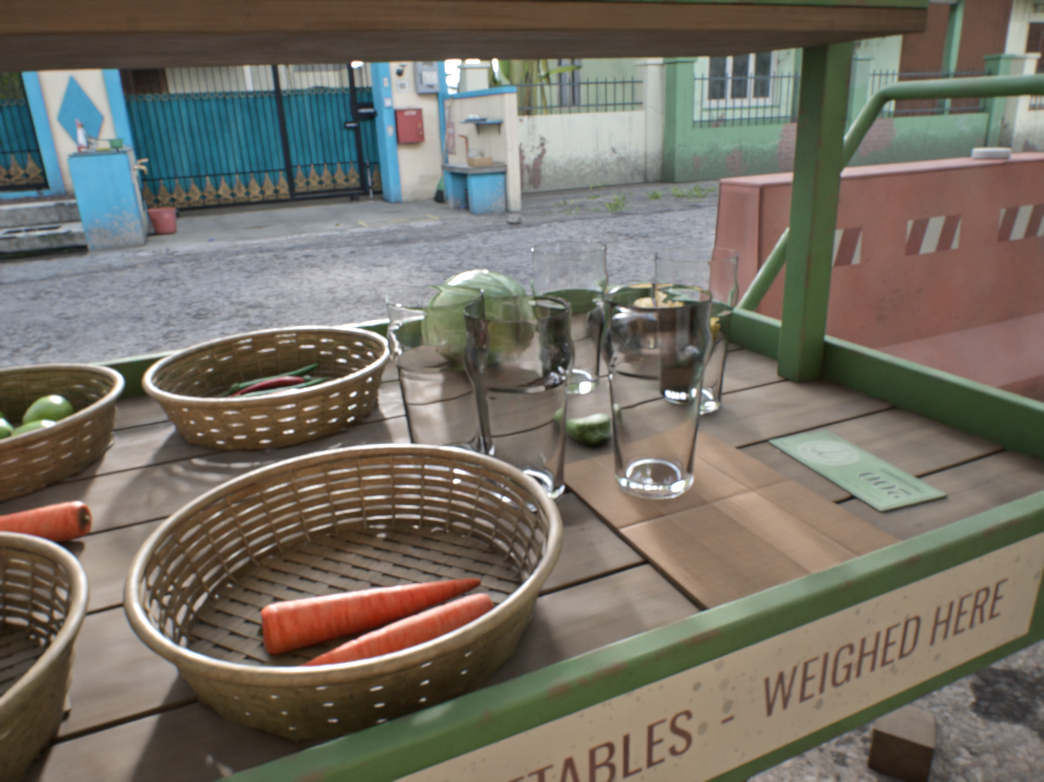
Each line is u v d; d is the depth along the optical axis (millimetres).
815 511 574
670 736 397
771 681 419
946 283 2023
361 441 751
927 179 1897
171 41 449
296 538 564
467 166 7445
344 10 443
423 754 332
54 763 380
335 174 8895
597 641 452
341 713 371
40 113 7162
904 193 1877
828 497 603
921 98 1074
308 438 753
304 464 570
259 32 430
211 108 8155
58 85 7191
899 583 442
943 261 1996
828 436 707
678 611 475
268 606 445
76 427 686
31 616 471
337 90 8623
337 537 572
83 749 388
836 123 758
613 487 626
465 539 561
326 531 578
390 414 817
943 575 457
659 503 597
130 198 6331
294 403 720
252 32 429
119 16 399
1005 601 498
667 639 383
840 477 629
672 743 400
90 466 723
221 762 377
